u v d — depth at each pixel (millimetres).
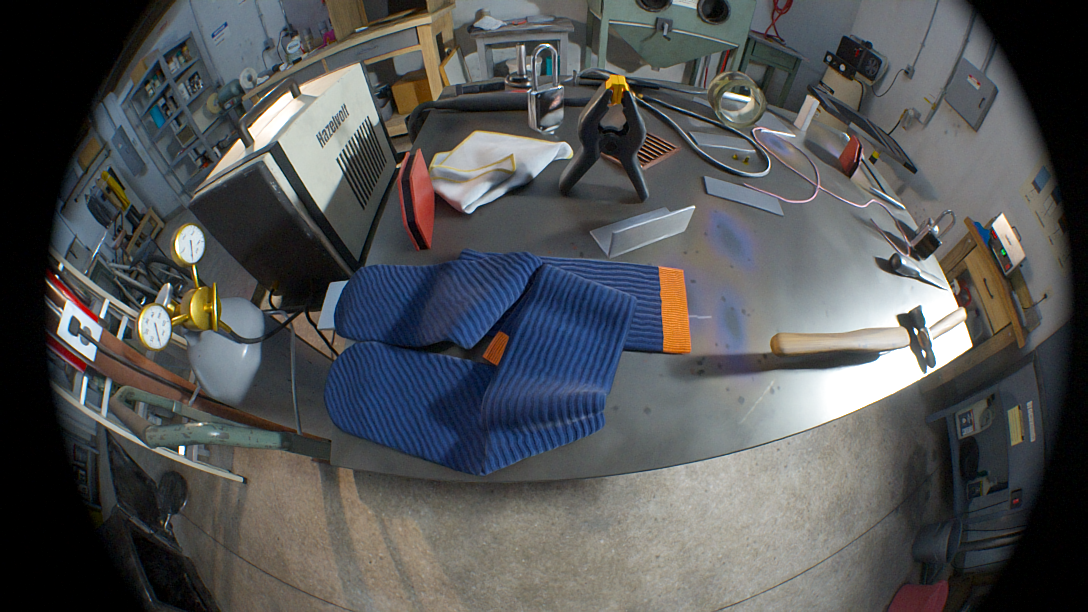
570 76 541
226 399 279
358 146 542
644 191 326
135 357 208
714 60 1796
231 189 280
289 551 707
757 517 852
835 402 232
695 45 1334
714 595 718
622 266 296
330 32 1099
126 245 1163
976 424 521
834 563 680
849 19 1008
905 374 238
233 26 728
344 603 645
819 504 835
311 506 831
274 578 614
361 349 254
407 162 278
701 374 251
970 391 710
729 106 516
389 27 1048
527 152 369
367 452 216
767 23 1375
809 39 1367
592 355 248
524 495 932
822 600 598
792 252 321
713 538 833
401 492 910
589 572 800
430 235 315
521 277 267
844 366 249
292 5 903
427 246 308
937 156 846
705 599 714
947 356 242
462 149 397
